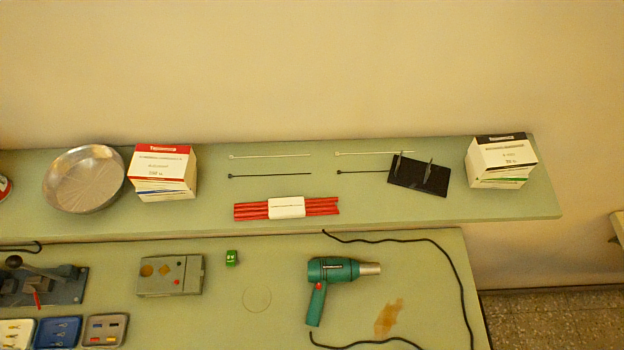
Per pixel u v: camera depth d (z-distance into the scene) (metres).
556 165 1.053
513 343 2.038
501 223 1.357
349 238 1.326
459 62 0.727
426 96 0.800
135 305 1.209
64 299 1.203
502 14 0.644
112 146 0.885
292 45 0.675
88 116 0.798
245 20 0.629
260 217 0.798
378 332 1.186
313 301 1.181
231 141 0.892
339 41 0.673
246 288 1.240
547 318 2.101
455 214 0.820
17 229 0.784
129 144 0.882
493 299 2.142
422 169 0.862
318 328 1.188
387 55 0.704
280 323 1.192
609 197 1.231
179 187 0.772
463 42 0.689
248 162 0.869
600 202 1.257
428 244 1.322
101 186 0.820
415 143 0.902
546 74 0.765
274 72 0.724
